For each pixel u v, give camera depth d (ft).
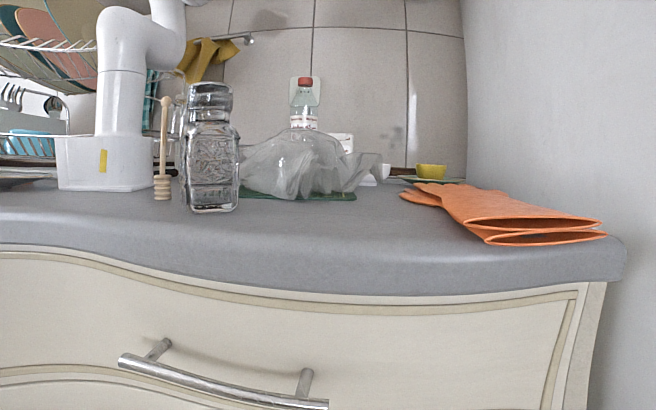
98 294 0.681
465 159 2.395
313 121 2.130
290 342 0.637
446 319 0.603
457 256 0.522
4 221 0.603
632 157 0.641
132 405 0.728
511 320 0.593
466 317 0.599
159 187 0.883
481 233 0.523
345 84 2.401
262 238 0.558
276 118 2.475
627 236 0.643
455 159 2.402
